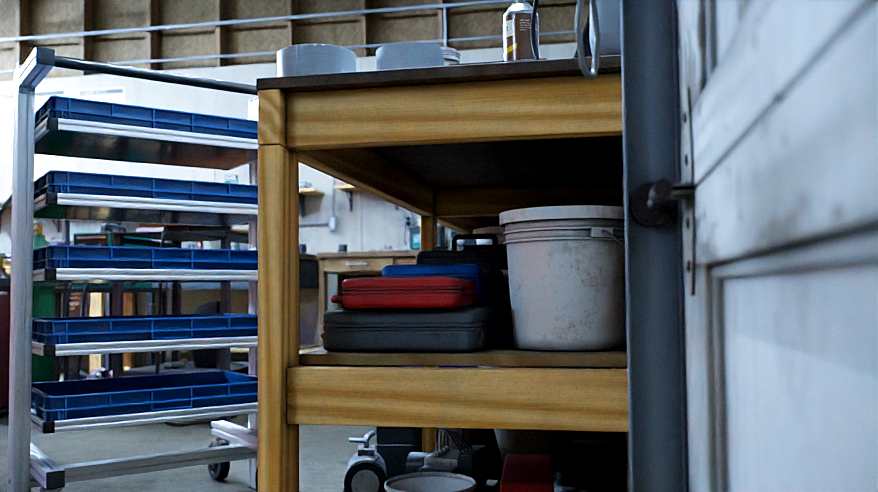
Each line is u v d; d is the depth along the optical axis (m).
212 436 3.461
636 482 0.827
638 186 0.839
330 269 5.717
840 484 0.333
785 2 0.357
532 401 1.215
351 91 1.290
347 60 1.316
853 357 0.313
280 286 1.276
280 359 1.271
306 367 1.300
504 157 1.962
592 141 1.766
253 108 2.513
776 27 0.375
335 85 1.273
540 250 1.350
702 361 0.664
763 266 0.444
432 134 1.262
